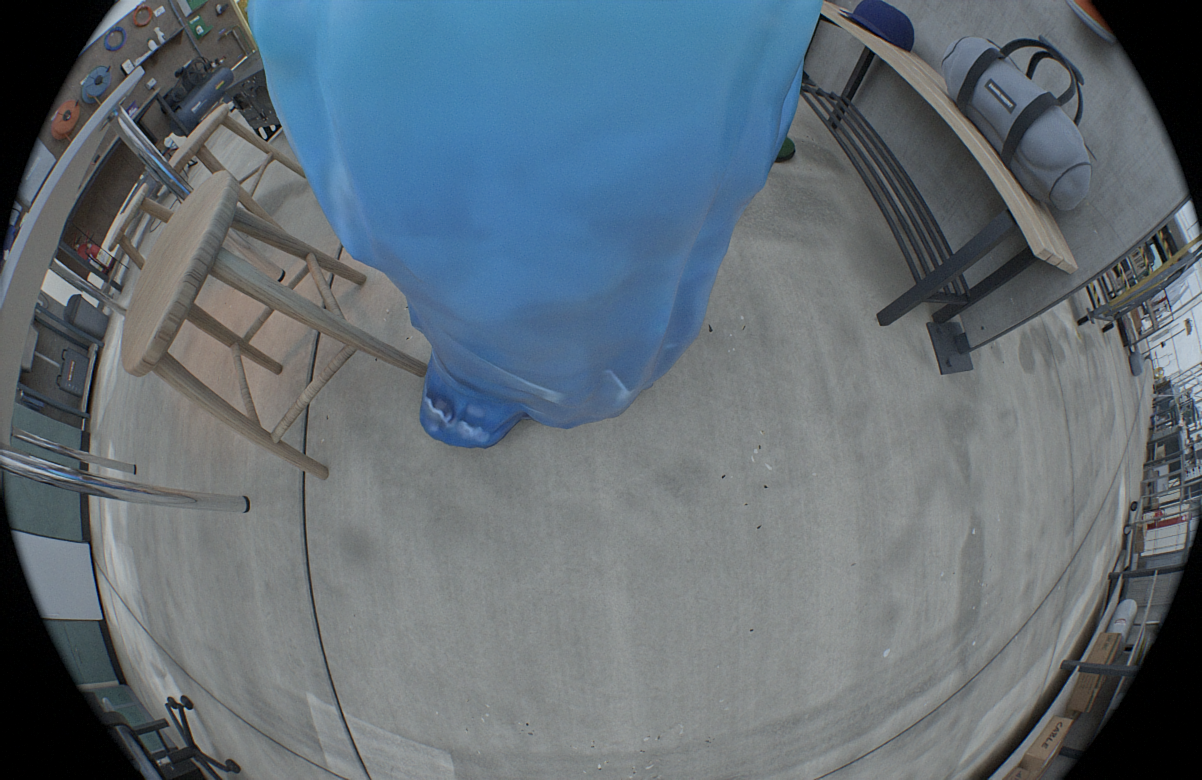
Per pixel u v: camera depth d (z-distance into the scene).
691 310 0.290
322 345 0.624
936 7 0.251
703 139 0.106
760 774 0.348
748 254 0.690
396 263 0.164
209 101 1.146
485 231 0.136
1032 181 0.207
